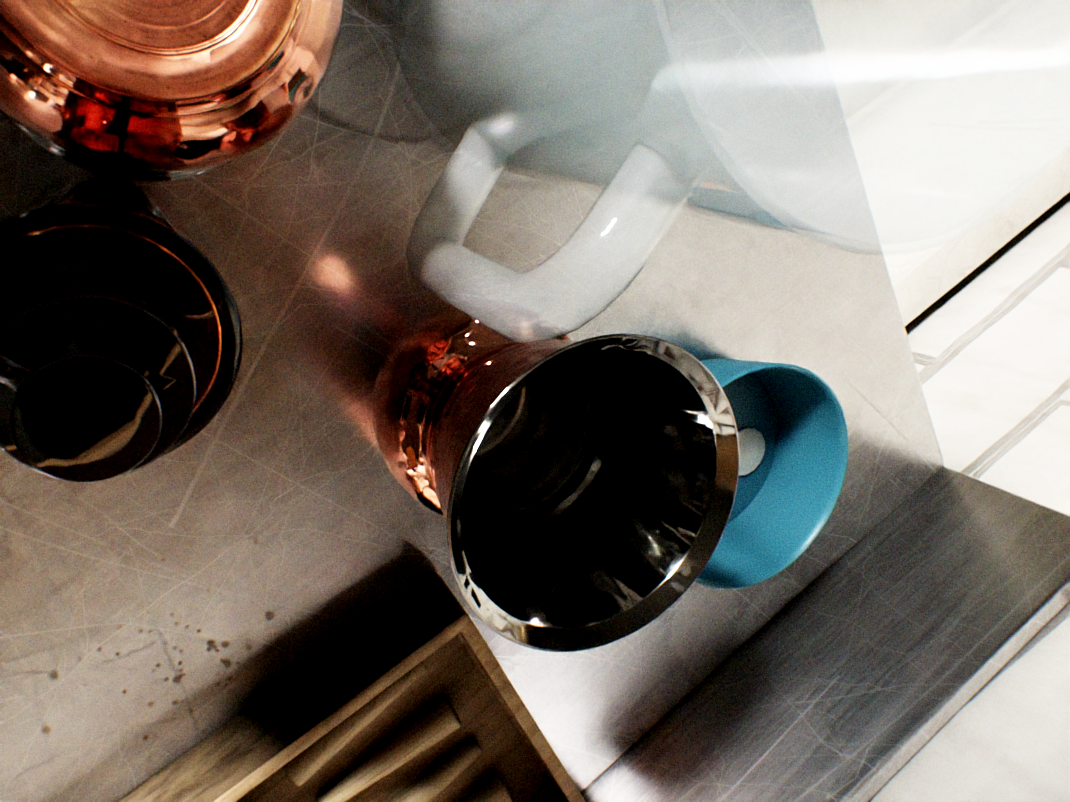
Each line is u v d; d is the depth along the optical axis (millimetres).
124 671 257
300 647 281
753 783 330
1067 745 304
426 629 271
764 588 377
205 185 230
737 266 321
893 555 386
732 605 371
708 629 368
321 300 253
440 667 303
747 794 327
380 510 281
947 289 528
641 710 363
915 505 403
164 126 137
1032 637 340
